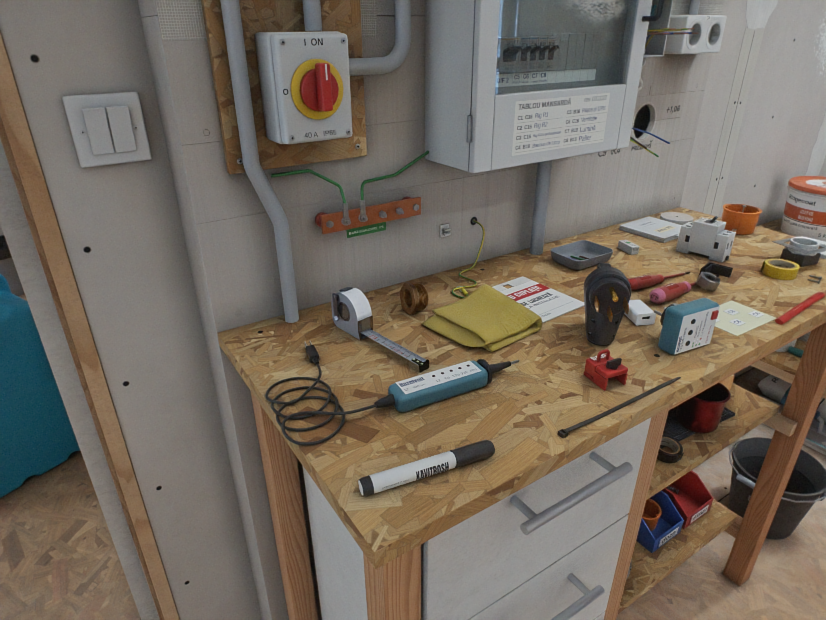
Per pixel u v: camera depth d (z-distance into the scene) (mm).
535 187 1037
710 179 1541
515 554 665
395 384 633
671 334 717
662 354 730
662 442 1054
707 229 1010
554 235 1117
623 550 861
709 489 1661
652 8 994
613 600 920
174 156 729
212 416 959
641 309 805
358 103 770
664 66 1107
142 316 829
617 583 900
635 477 770
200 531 1037
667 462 1018
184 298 854
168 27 624
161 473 946
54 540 1515
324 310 854
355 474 539
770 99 1556
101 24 670
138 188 761
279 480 889
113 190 745
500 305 815
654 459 795
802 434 1165
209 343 870
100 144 705
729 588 1367
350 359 727
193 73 655
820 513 1574
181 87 654
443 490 519
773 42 1460
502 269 992
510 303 812
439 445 575
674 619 1297
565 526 709
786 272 933
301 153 752
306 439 586
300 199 789
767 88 1527
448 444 577
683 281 897
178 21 627
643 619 1298
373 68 732
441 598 610
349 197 831
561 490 667
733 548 1356
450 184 925
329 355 736
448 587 610
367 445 576
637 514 837
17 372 1599
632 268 991
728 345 749
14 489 1674
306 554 988
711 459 1776
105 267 775
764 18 1396
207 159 700
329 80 640
